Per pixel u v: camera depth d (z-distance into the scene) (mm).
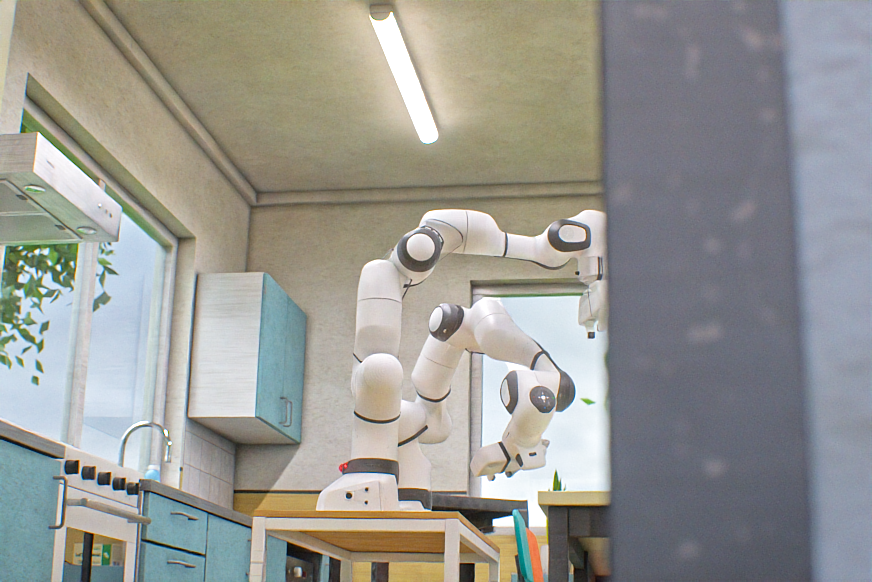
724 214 463
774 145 467
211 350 5858
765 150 467
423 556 3669
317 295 6677
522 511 5242
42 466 2991
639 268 462
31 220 3693
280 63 5330
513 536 6180
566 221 3240
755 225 460
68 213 3647
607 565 441
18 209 3601
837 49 479
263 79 5482
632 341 455
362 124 5932
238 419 5817
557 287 6587
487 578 6142
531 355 3261
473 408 6480
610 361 454
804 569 424
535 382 3074
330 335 6605
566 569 2510
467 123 5897
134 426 4809
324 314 6642
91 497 3302
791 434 438
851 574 426
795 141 472
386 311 3080
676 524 435
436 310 3437
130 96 5205
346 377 6530
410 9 4860
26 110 4466
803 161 469
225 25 5008
